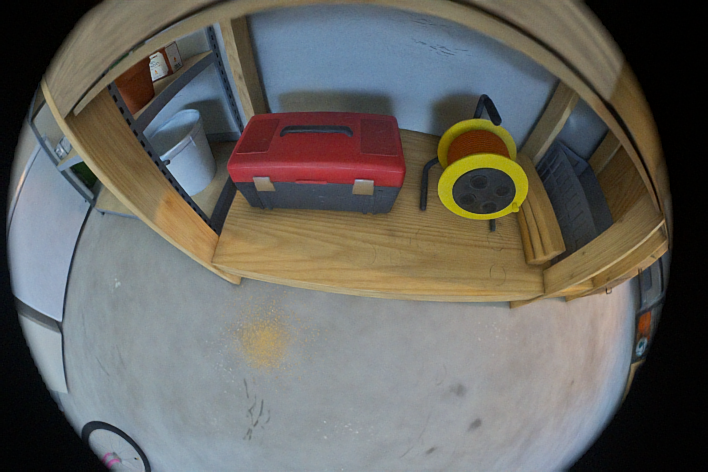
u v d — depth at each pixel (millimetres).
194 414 460
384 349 617
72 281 615
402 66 538
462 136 459
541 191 506
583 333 508
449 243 552
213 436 425
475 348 593
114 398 364
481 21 53
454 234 564
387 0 59
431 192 627
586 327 518
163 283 694
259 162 445
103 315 576
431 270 520
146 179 275
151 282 691
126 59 65
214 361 578
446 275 513
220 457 376
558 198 494
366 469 396
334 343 629
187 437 393
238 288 704
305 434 475
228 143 896
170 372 529
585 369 392
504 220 585
